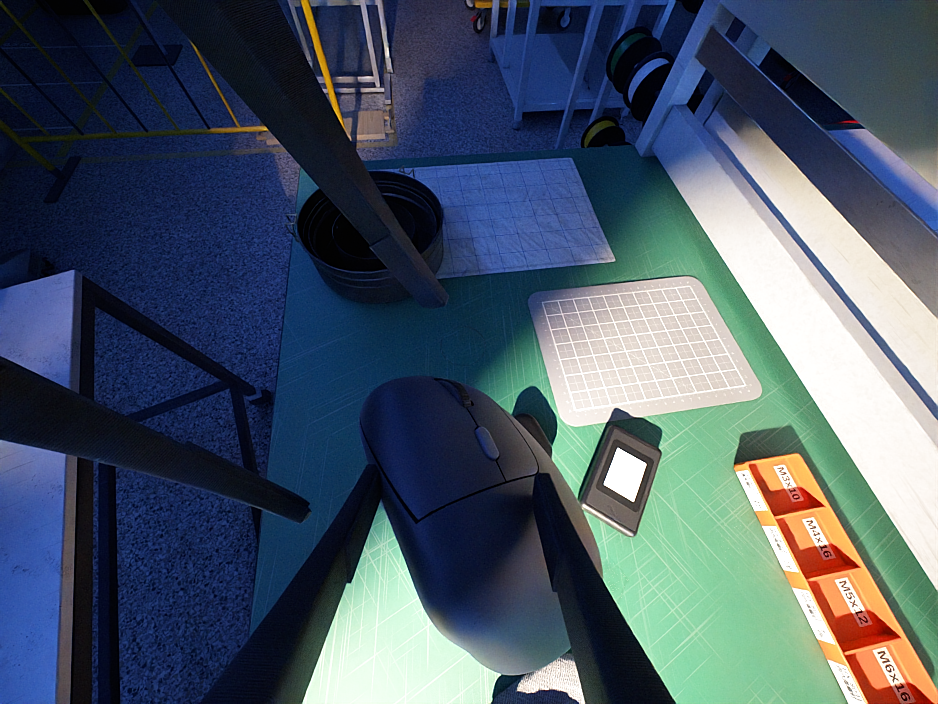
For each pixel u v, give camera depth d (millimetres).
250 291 1444
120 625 924
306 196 606
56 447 52
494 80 2325
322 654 321
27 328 551
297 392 438
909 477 357
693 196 591
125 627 923
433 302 117
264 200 1700
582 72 1310
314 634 59
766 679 326
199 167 1794
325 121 85
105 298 652
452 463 96
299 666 54
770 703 318
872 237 359
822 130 391
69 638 387
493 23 2248
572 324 501
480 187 634
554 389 452
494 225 590
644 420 440
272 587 343
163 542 1016
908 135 317
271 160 1843
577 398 447
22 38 2328
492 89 2270
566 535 78
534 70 2129
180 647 908
